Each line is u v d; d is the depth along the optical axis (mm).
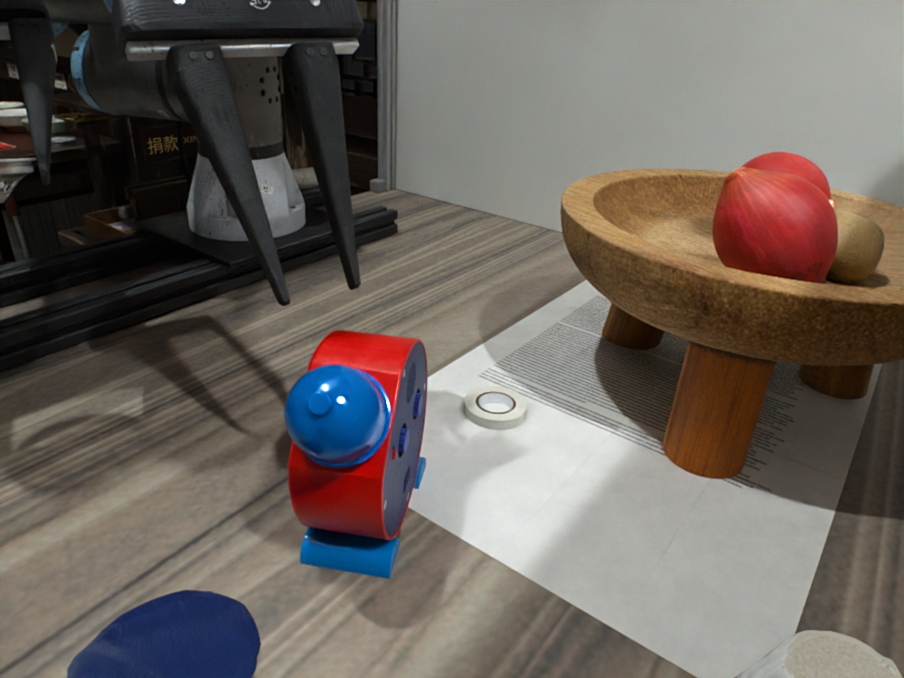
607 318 598
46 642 296
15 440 426
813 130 651
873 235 422
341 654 300
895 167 619
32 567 334
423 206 947
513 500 399
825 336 353
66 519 366
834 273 430
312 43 344
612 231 421
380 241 805
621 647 311
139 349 541
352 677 290
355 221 755
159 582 331
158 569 338
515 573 348
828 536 384
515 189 891
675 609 331
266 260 326
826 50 619
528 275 729
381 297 657
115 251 666
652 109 741
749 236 377
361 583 337
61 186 1772
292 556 351
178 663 288
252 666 289
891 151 617
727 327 371
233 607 317
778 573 356
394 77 943
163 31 304
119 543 352
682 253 472
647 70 729
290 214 700
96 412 459
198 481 400
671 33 699
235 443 436
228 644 298
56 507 374
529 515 388
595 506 398
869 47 598
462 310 639
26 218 2564
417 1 878
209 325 585
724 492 415
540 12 780
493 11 816
